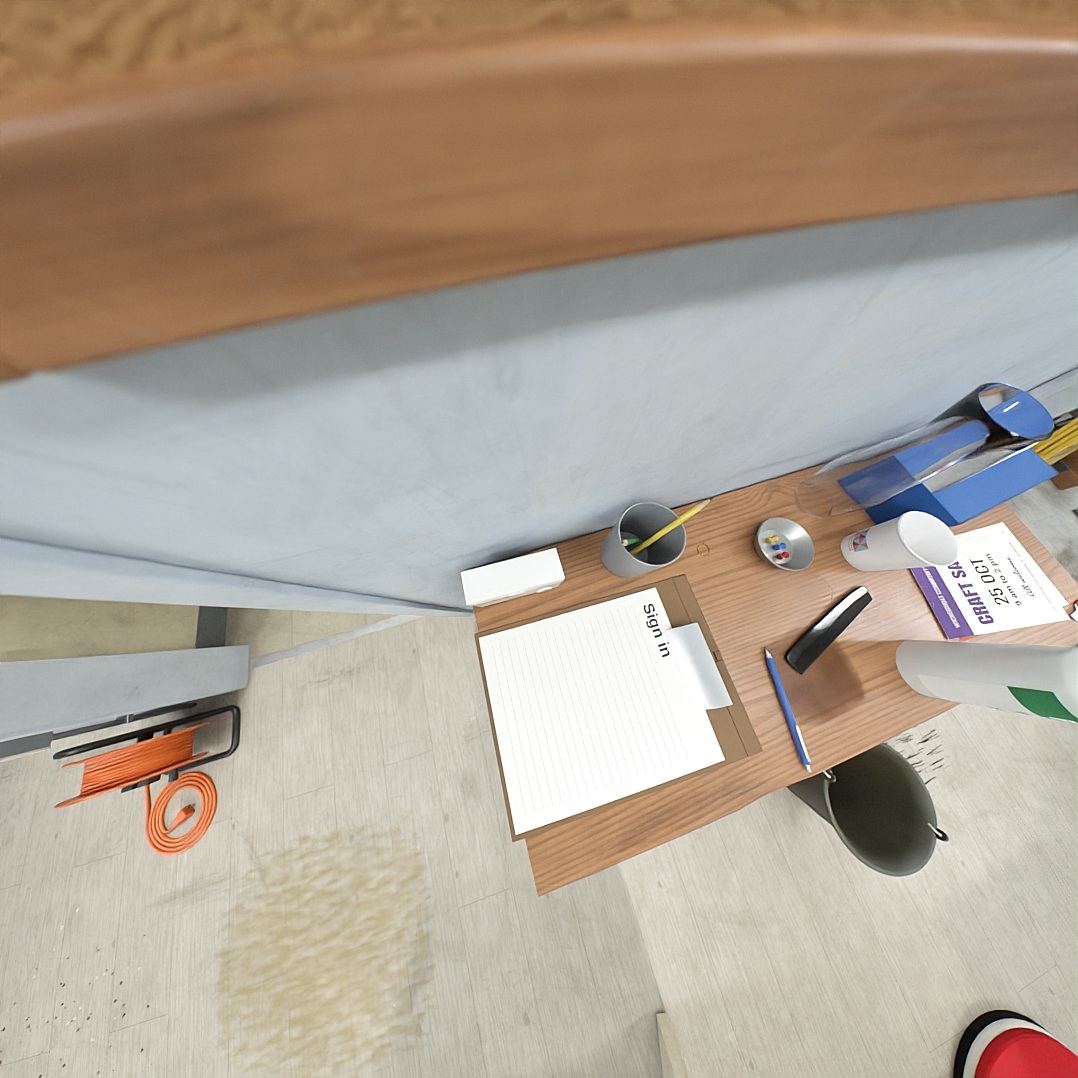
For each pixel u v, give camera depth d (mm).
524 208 54
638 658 340
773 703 327
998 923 767
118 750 699
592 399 142
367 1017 713
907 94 53
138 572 147
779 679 329
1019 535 402
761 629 357
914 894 795
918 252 115
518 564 310
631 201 58
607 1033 704
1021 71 53
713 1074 675
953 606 363
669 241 67
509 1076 676
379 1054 688
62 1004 704
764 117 51
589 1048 694
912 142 61
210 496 124
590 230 60
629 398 150
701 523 408
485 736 946
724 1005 721
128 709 693
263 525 157
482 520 246
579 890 808
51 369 54
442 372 103
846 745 312
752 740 312
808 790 776
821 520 410
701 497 418
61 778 890
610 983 738
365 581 306
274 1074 672
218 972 738
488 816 870
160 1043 686
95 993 716
